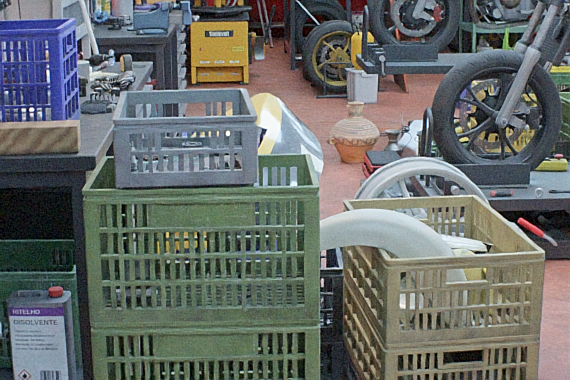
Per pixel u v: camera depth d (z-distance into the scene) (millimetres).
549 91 4823
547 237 4619
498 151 5558
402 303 2834
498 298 2857
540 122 4896
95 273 2326
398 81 9926
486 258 2642
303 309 2364
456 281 2724
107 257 2319
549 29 4708
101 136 2993
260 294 2514
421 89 9752
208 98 2637
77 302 3153
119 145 2251
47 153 2763
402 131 6613
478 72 4794
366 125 6674
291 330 2375
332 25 9208
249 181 2298
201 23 9926
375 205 3190
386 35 6957
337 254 3391
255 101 3562
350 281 3106
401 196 5668
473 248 2975
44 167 2746
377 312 2743
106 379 2382
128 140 2251
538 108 4809
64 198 3603
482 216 3135
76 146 2768
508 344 2703
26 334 2959
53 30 2859
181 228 2311
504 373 2969
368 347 2917
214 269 2345
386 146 6640
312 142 3489
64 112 2925
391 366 2675
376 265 2778
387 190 5674
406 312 2646
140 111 4423
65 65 2961
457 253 2881
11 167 2741
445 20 6985
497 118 4792
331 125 8016
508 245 2910
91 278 2328
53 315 2948
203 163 2288
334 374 3325
